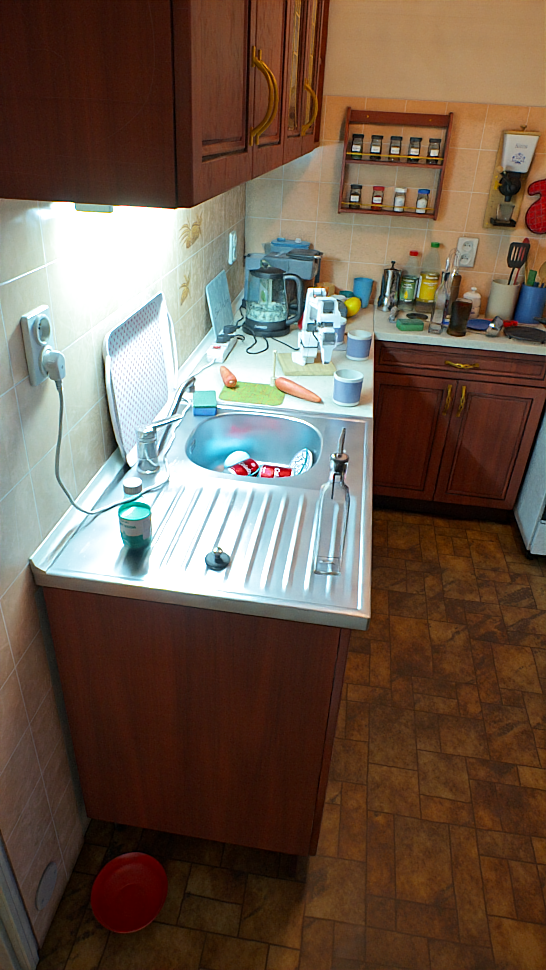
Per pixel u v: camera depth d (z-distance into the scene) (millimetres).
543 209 2436
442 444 2617
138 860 1455
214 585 1078
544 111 2295
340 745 1785
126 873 1445
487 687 1994
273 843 1404
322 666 1093
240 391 1814
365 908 1415
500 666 2074
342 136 2436
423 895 1444
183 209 1733
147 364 1533
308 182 2539
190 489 1355
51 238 1016
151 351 1558
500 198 2451
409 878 1476
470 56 2249
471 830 1584
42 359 1002
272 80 986
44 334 1017
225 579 1096
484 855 1530
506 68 2251
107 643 1146
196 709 1204
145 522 1122
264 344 2202
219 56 766
